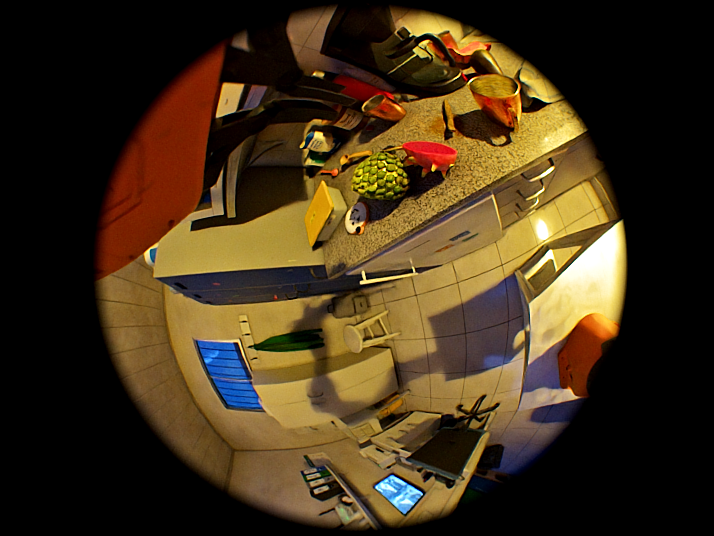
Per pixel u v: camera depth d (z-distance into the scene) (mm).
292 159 612
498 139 81
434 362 1144
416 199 283
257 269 473
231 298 823
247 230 472
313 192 691
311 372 1151
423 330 1275
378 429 903
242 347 1074
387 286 1614
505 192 228
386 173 234
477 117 85
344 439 1017
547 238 286
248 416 575
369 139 363
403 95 199
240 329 1156
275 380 897
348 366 1240
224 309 1106
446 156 158
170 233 176
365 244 415
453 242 488
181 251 241
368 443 871
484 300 833
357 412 1057
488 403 437
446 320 1096
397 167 233
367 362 1329
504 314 668
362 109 241
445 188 228
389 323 1609
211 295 610
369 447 609
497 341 672
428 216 268
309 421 755
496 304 742
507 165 99
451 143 182
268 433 538
